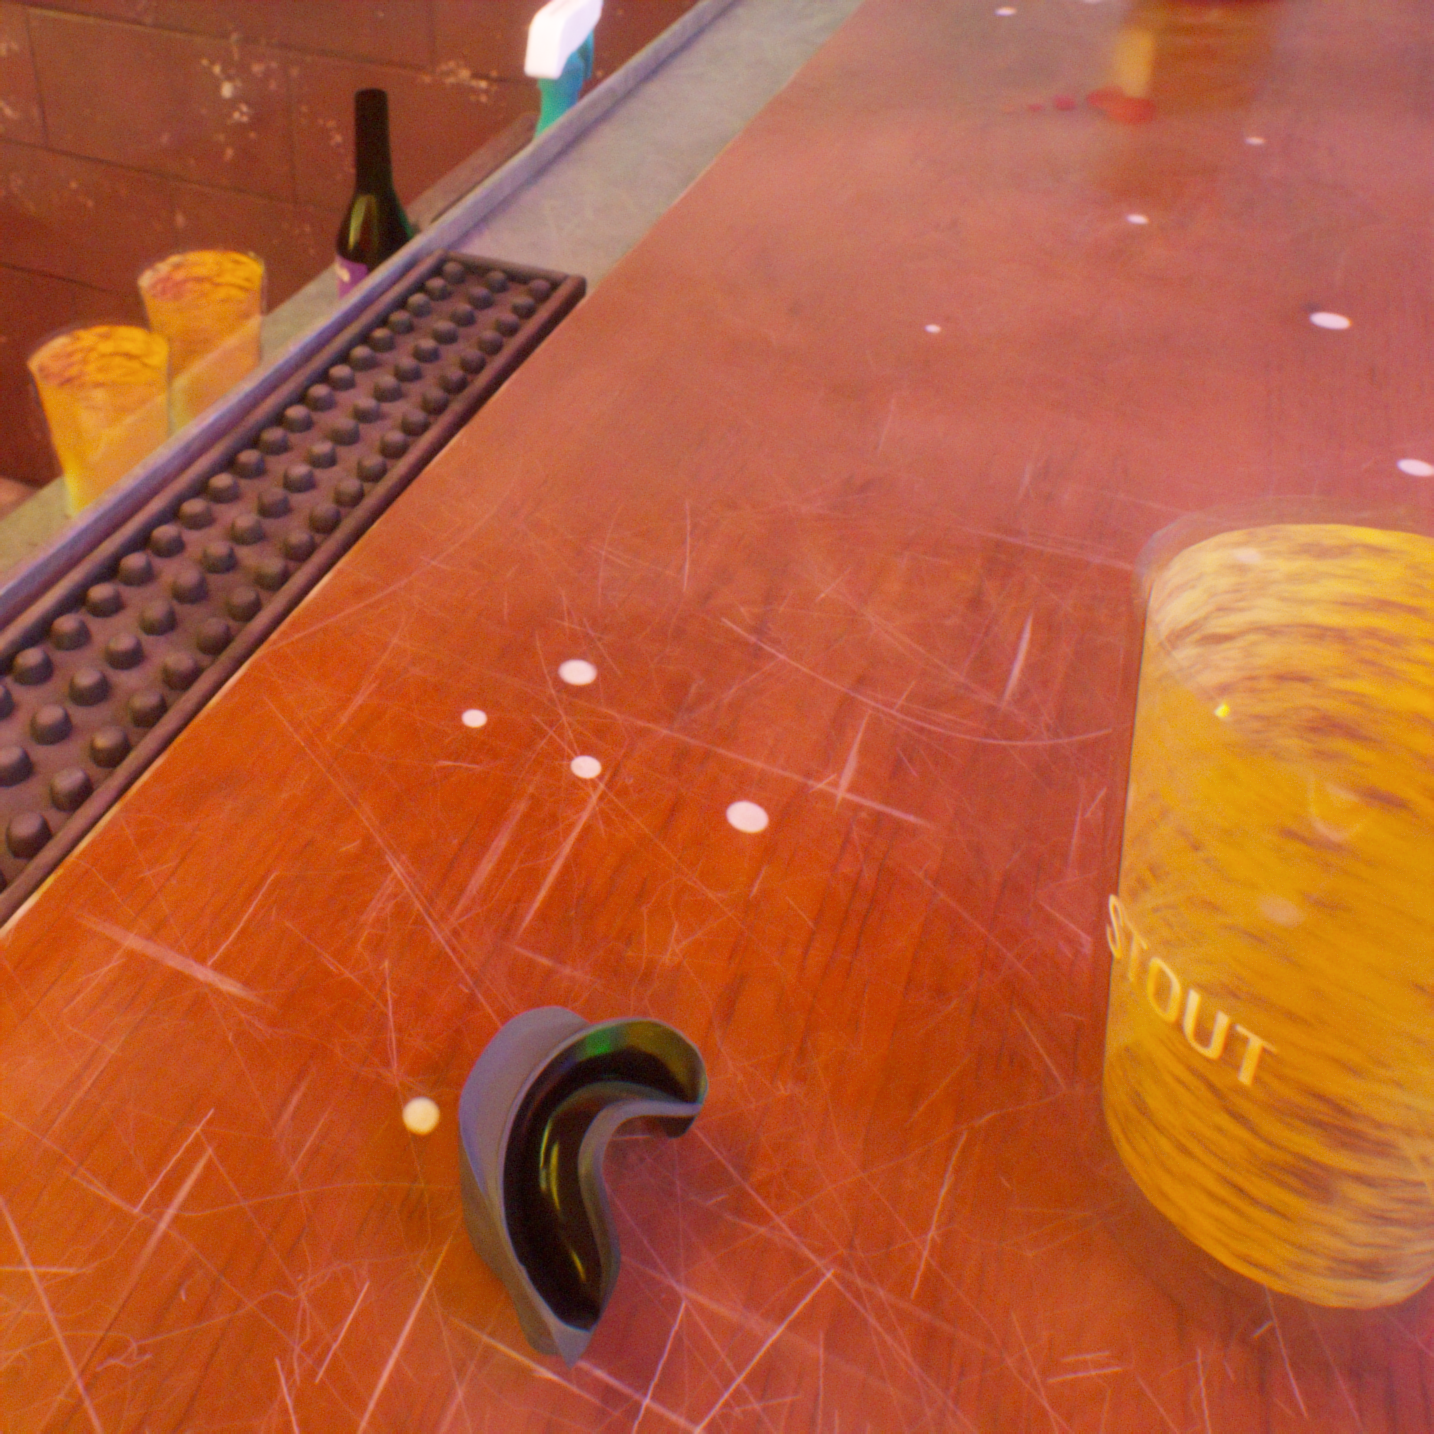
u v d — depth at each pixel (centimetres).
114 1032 37.5
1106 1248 33.1
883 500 55.5
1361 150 81.0
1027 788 43.6
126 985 38.5
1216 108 86.8
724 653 48.5
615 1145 34.8
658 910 40.0
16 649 51.8
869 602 50.6
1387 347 64.0
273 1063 36.6
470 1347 31.4
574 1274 30.5
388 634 49.6
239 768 44.7
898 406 61.0
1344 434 58.6
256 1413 30.6
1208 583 30.1
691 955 38.9
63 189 213.1
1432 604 29.9
